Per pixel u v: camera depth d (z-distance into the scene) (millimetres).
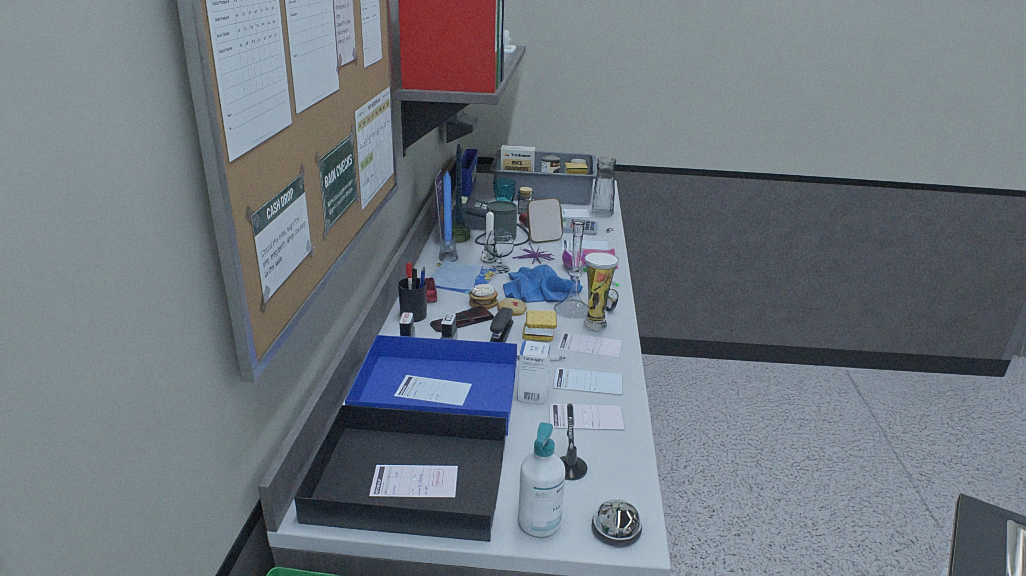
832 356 3275
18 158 579
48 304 628
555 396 1474
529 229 2204
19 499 602
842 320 3187
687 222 3038
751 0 2611
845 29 2626
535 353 1408
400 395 1453
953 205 2896
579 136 2910
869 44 2642
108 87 692
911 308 3130
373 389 1469
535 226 2211
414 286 1697
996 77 2650
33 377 614
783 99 2767
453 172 2634
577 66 2781
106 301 714
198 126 829
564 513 1169
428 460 1274
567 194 2545
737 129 2839
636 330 1737
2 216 566
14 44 563
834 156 2852
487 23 1694
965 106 2712
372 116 1520
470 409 1328
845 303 3147
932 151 2805
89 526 702
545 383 1421
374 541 1101
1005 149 2772
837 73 2703
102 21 673
